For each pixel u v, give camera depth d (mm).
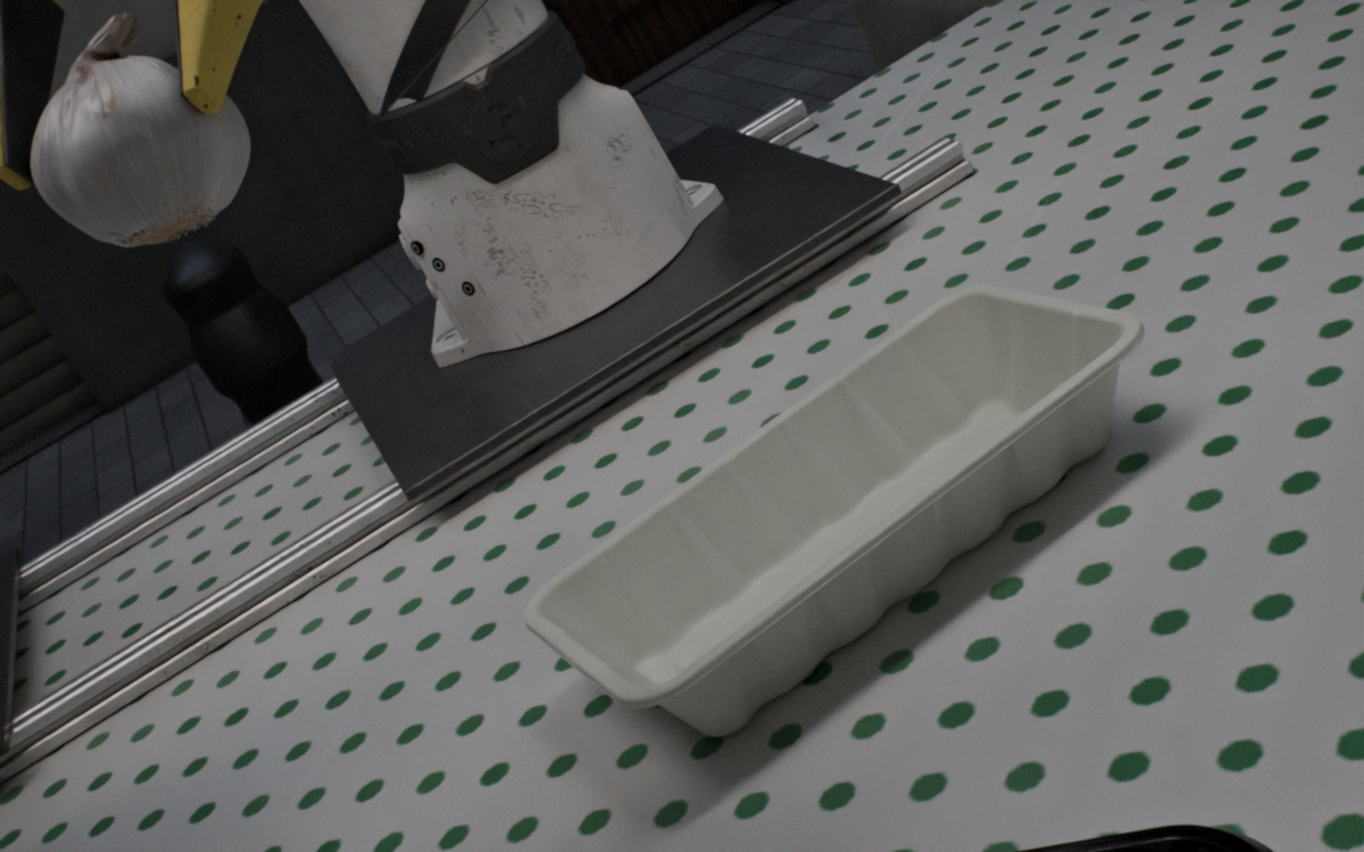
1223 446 651
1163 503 638
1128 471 666
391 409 1035
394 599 878
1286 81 902
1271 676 536
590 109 1013
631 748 666
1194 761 520
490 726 729
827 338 900
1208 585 587
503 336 1024
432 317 1151
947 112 1105
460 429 954
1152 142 916
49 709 910
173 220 446
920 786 568
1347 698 513
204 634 928
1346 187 776
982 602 639
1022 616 620
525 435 956
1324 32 932
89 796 852
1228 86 931
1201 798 507
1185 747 527
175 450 4660
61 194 438
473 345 1041
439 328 1090
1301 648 540
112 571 1111
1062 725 561
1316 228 758
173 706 894
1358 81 862
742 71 5218
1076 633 598
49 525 4616
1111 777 531
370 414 1045
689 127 4977
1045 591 626
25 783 900
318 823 728
